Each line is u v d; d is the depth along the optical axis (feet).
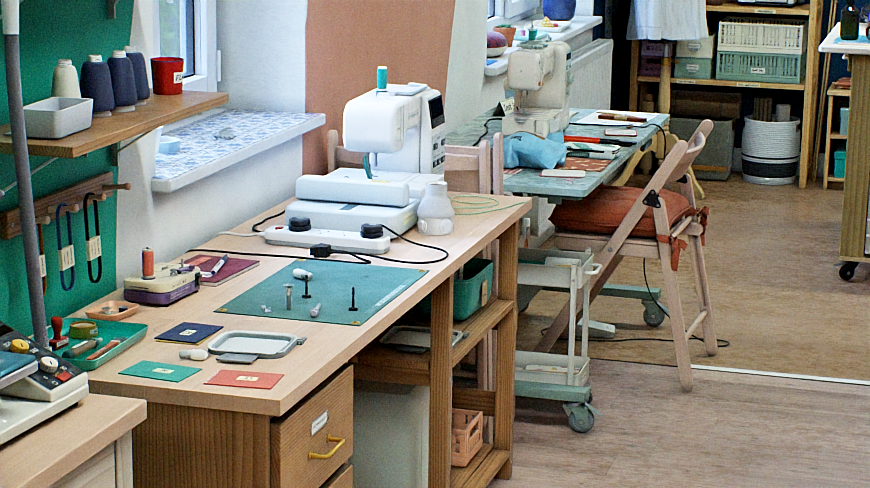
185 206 13.476
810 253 24.651
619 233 18.448
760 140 29.103
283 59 15.728
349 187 14.053
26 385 8.399
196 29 15.537
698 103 29.358
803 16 29.573
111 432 8.417
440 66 19.643
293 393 10.243
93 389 10.368
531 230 23.403
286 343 11.121
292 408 10.491
